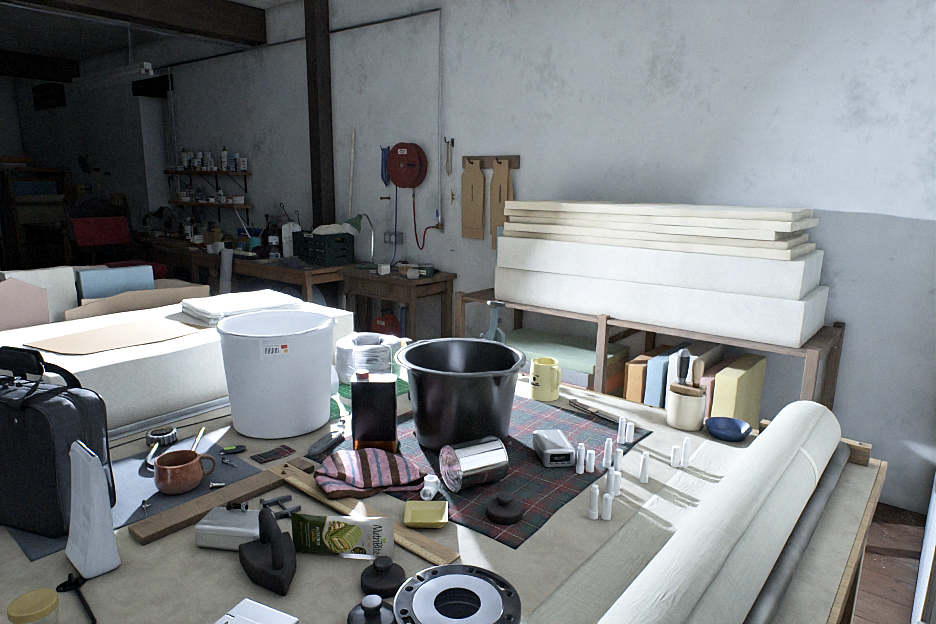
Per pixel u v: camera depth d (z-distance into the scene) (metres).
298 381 1.586
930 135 2.721
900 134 2.787
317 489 1.326
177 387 1.789
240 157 6.119
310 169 5.463
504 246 3.488
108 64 7.595
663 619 0.733
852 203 2.945
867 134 2.864
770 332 2.694
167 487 1.296
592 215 3.159
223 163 6.170
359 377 1.486
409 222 4.805
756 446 1.241
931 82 2.689
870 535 2.786
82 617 0.955
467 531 1.202
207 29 5.127
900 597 2.370
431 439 1.523
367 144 4.959
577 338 3.883
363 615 0.933
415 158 4.467
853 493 1.369
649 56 3.436
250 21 5.408
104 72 5.648
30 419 1.107
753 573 0.888
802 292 2.656
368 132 4.930
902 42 2.730
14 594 1.005
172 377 1.773
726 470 1.451
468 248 4.475
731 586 0.833
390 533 1.108
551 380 1.901
